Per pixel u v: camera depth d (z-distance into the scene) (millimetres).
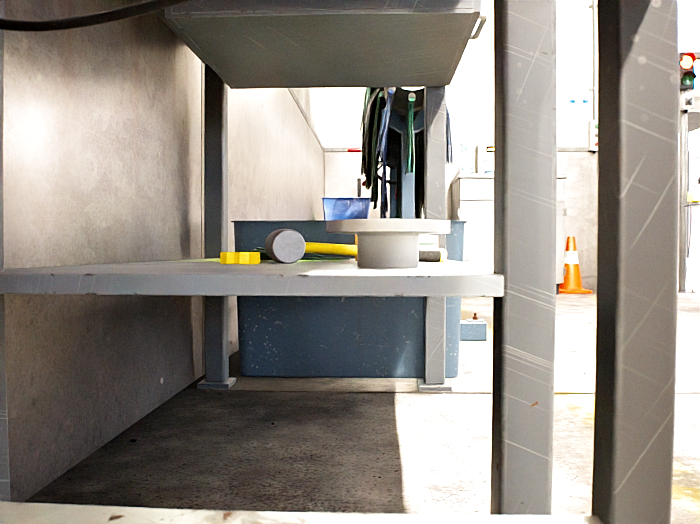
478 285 547
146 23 1216
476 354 1986
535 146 540
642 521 331
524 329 545
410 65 1290
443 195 1468
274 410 1289
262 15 1012
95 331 1006
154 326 1276
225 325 1513
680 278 4841
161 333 1317
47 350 856
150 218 1252
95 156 1003
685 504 796
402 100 2166
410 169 2186
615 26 328
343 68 1313
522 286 544
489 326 2715
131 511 361
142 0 1193
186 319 1490
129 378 1145
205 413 1261
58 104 882
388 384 1543
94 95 996
